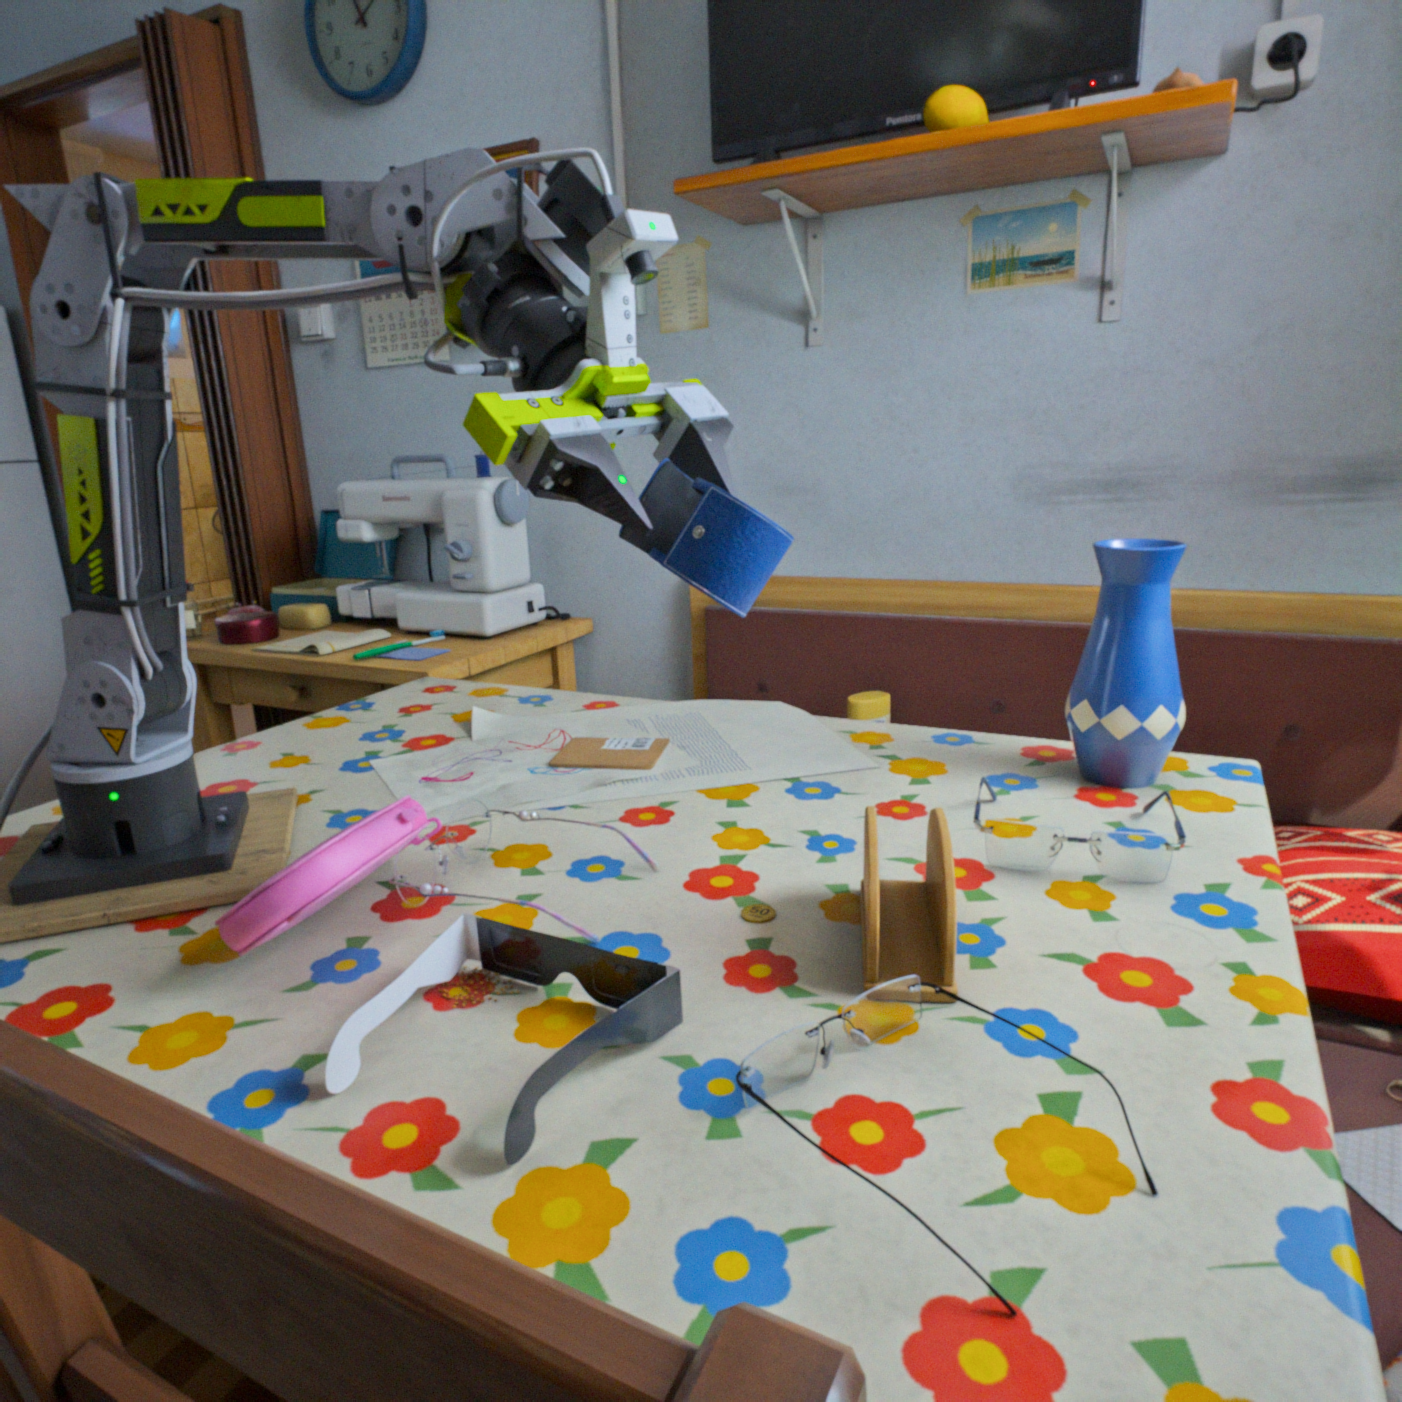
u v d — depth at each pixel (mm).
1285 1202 379
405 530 1916
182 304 576
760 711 1094
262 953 602
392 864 726
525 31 1520
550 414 518
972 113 1100
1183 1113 431
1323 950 946
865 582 1469
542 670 1693
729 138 1294
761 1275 356
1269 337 1179
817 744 968
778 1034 453
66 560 2484
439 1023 521
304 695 1574
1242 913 604
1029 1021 503
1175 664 795
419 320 1755
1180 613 1277
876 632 1458
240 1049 505
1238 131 1139
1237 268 1176
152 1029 525
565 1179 406
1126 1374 313
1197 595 1262
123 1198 254
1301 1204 378
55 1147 265
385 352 1811
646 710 1117
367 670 1430
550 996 543
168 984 570
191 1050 505
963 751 932
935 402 1383
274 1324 236
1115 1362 317
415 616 1626
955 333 1345
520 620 1633
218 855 692
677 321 1530
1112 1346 322
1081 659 829
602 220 535
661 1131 433
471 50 1572
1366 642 1171
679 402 575
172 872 684
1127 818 758
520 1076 474
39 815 856
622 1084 466
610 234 498
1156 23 1148
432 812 826
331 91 1720
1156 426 1262
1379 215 1100
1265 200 1145
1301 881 1045
